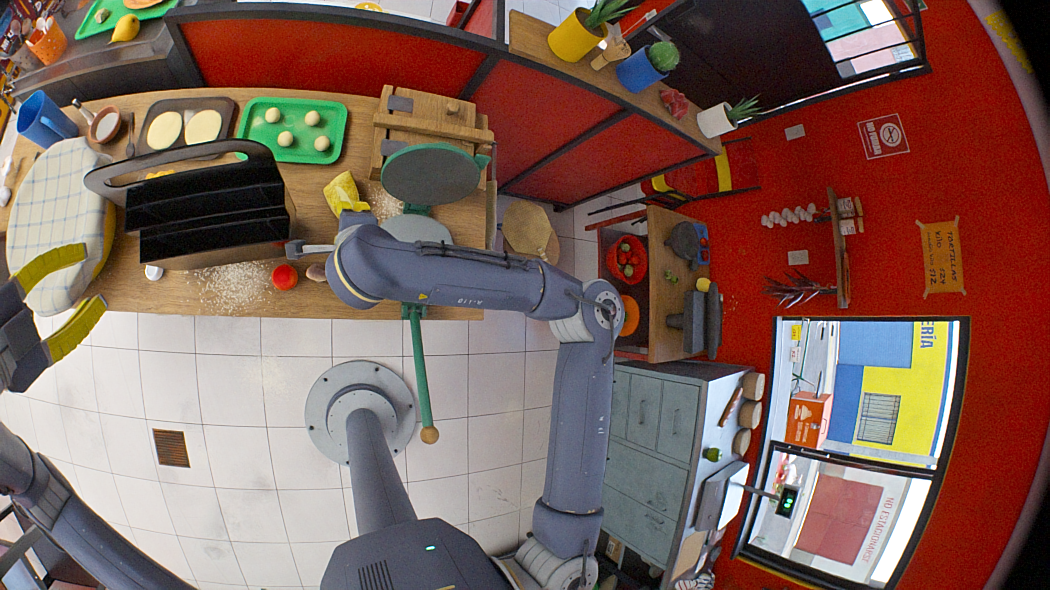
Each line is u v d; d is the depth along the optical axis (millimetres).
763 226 1480
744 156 1502
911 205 706
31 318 99
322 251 430
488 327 1806
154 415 1030
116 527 778
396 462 1565
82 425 782
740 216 1610
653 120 903
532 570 425
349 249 351
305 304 675
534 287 460
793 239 1320
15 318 79
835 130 1013
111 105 380
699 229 1766
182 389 1117
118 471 868
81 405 796
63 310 312
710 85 1258
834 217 950
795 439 2149
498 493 1808
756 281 1530
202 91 538
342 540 1405
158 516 948
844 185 1026
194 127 529
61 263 148
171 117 495
